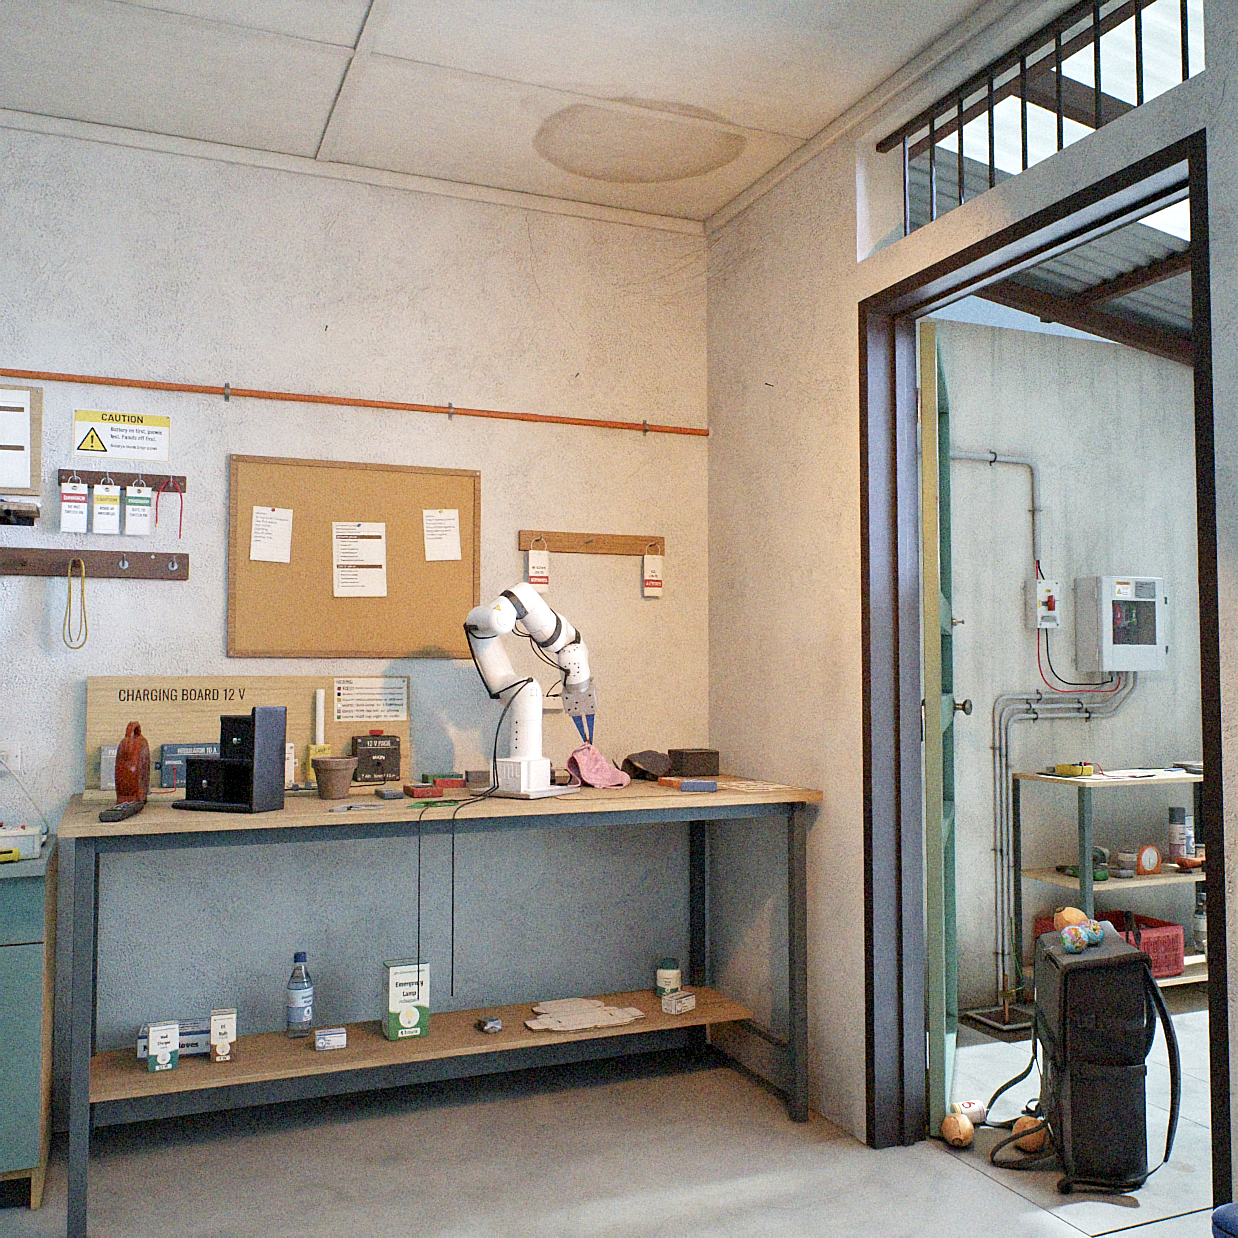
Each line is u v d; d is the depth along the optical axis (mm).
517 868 3479
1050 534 4316
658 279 3745
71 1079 2404
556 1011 3312
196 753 3071
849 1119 2979
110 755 2987
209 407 3203
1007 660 4213
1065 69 3032
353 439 3350
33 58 2778
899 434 2983
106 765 2983
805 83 2900
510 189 3540
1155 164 2139
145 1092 2728
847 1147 2890
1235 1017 1952
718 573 3699
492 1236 2436
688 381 3770
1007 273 2641
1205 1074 3409
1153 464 4527
